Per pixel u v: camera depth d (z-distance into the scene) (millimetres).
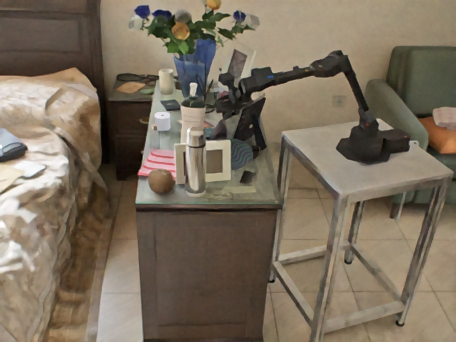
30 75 3135
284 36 3301
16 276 1881
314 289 2566
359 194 1849
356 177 1903
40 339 2127
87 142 2770
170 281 1984
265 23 3252
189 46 2344
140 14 2312
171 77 2517
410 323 2408
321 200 3236
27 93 2775
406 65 3176
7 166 2377
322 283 2059
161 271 1956
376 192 1876
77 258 2653
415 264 2203
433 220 2075
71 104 2783
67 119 2695
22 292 1892
